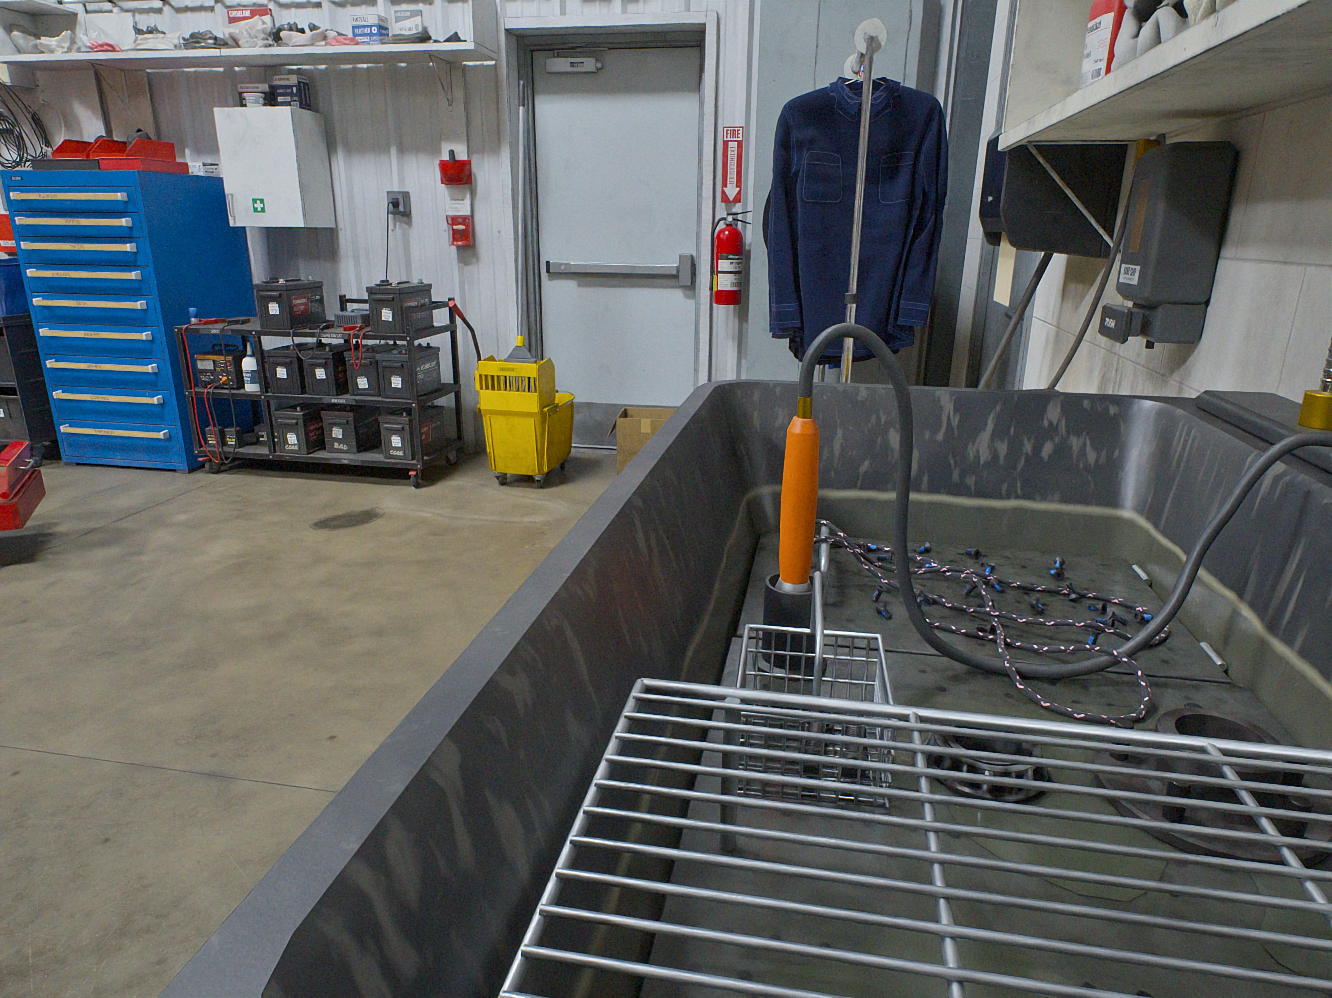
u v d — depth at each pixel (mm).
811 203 2516
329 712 2285
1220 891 339
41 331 4276
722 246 4142
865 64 2299
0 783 1983
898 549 700
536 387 4132
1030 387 2449
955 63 3856
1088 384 1909
